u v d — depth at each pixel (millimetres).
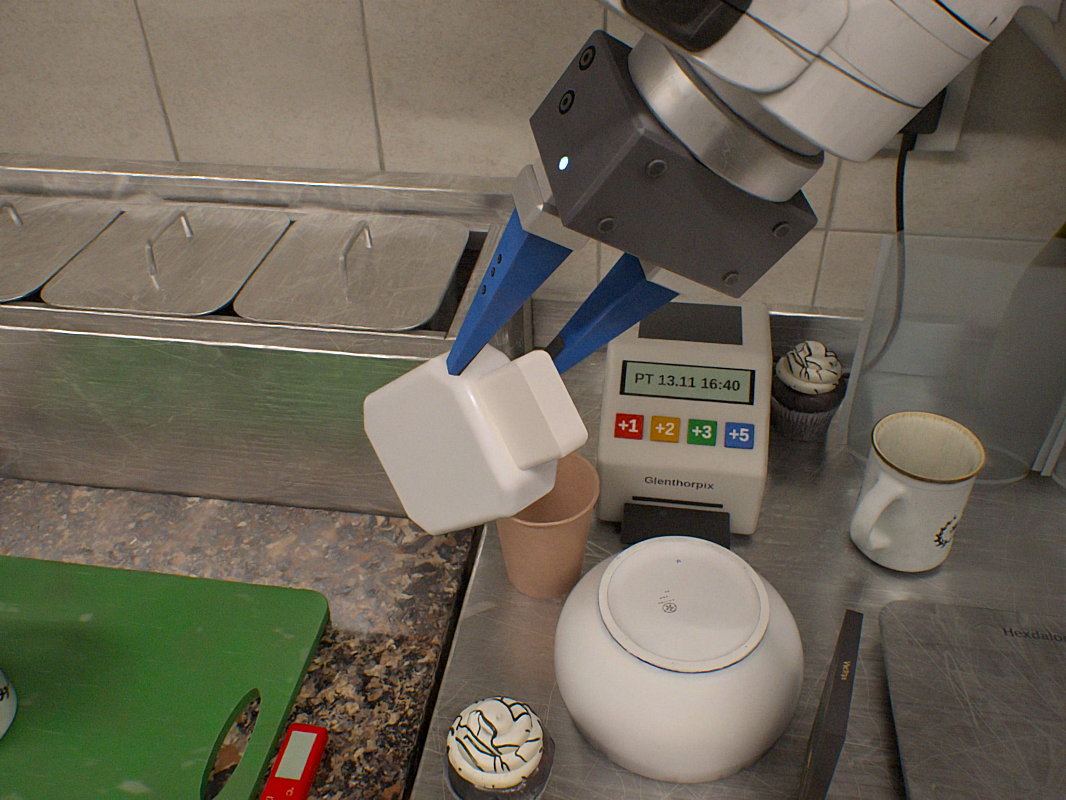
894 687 589
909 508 650
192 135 869
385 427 425
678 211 293
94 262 783
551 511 706
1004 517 733
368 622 691
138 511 788
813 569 695
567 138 298
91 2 805
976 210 795
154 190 869
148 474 796
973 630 622
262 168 863
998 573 688
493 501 386
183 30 808
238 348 692
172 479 795
